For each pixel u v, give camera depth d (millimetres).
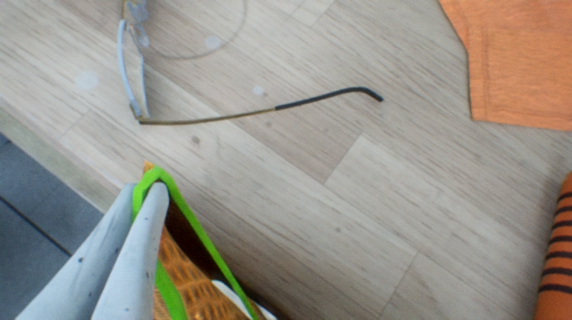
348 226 249
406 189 260
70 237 1102
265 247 241
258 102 275
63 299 80
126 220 105
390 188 260
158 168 116
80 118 261
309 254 241
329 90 282
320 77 286
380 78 289
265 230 244
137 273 86
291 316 229
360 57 294
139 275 86
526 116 285
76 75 272
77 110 263
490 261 248
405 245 247
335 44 297
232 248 239
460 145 275
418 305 235
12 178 1148
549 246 241
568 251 229
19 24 283
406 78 291
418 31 307
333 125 273
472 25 310
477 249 250
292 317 229
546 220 260
